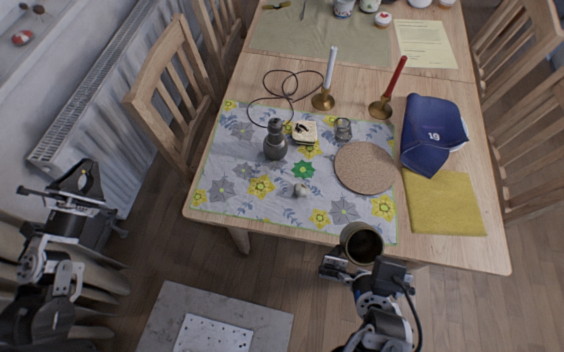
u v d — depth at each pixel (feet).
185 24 3.383
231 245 5.073
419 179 2.981
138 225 5.222
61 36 3.598
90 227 4.668
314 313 4.576
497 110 6.642
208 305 3.196
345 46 3.964
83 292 3.593
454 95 3.563
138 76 2.834
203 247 5.049
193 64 3.788
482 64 4.535
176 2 5.287
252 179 2.962
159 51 3.081
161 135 3.170
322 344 4.375
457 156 3.136
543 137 3.202
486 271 2.561
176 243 5.076
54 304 1.556
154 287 4.727
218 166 3.029
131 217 5.292
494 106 6.699
